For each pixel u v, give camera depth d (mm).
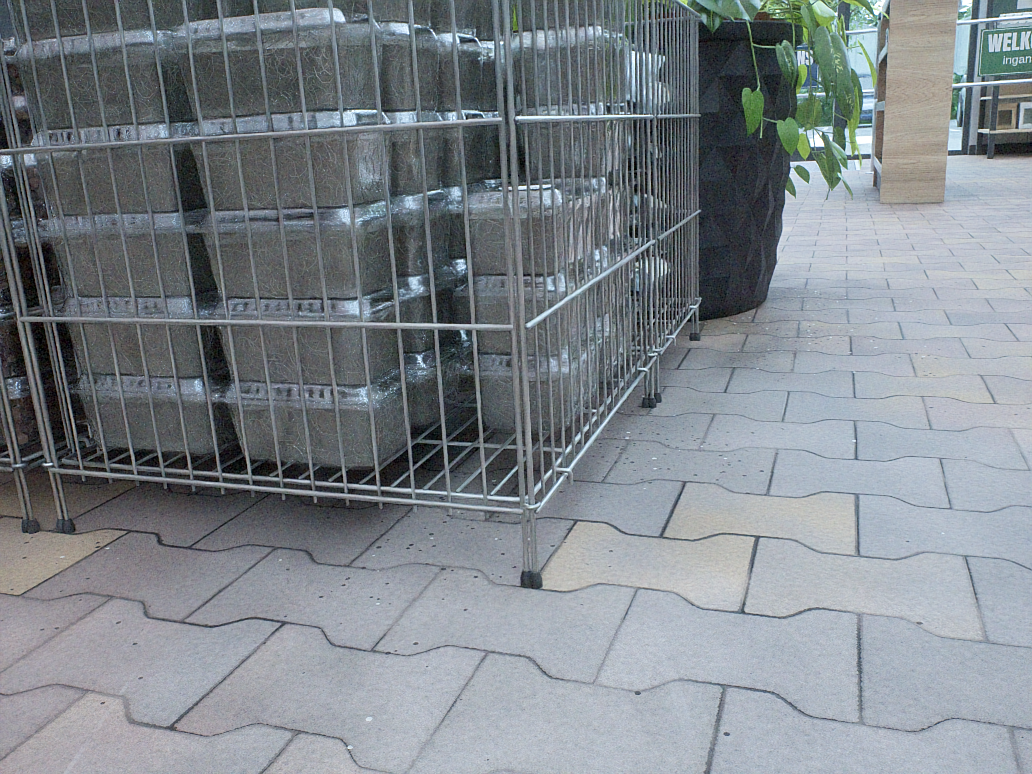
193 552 1016
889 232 3329
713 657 760
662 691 719
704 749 650
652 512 1051
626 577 903
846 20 8222
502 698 722
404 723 698
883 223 3604
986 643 758
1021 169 6059
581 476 1172
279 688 752
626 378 1283
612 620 826
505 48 762
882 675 723
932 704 684
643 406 1439
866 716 675
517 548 980
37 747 695
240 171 879
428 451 1298
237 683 763
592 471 1186
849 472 1134
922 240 3080
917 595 839
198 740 692
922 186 4287
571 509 1072
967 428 1264
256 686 757
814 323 1952
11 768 673
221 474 991
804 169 2453
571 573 918
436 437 1356
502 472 1201
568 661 767
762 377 1570
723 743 655
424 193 822
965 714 671
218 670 783
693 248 1778
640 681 733
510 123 777
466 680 748
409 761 655
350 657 791
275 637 831
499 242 1006
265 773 651
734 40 1838
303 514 1103
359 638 821
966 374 1518
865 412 1356
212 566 979
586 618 832
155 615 883
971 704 682
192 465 1023
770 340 1826
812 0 1942
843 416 1344
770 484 1111
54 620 884
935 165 4245
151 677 779
